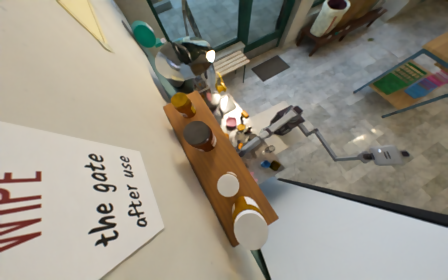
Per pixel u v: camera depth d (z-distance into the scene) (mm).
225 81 2215
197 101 444
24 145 76
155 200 152
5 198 60
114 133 155
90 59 198
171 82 578
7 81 87
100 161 115
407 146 1714
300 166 1718
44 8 165
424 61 2100
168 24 2762
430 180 1578
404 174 1615
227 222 328
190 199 248
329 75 2127
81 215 82
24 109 87
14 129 76
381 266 291
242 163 371
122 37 487
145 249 111
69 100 124
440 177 1581
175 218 173
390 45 2240
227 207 338
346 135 1808
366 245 347
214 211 342
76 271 67
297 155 1764
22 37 115
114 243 90
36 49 121
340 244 386
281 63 2253
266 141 1099
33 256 58
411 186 1570
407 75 1818
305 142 1812
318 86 2076
